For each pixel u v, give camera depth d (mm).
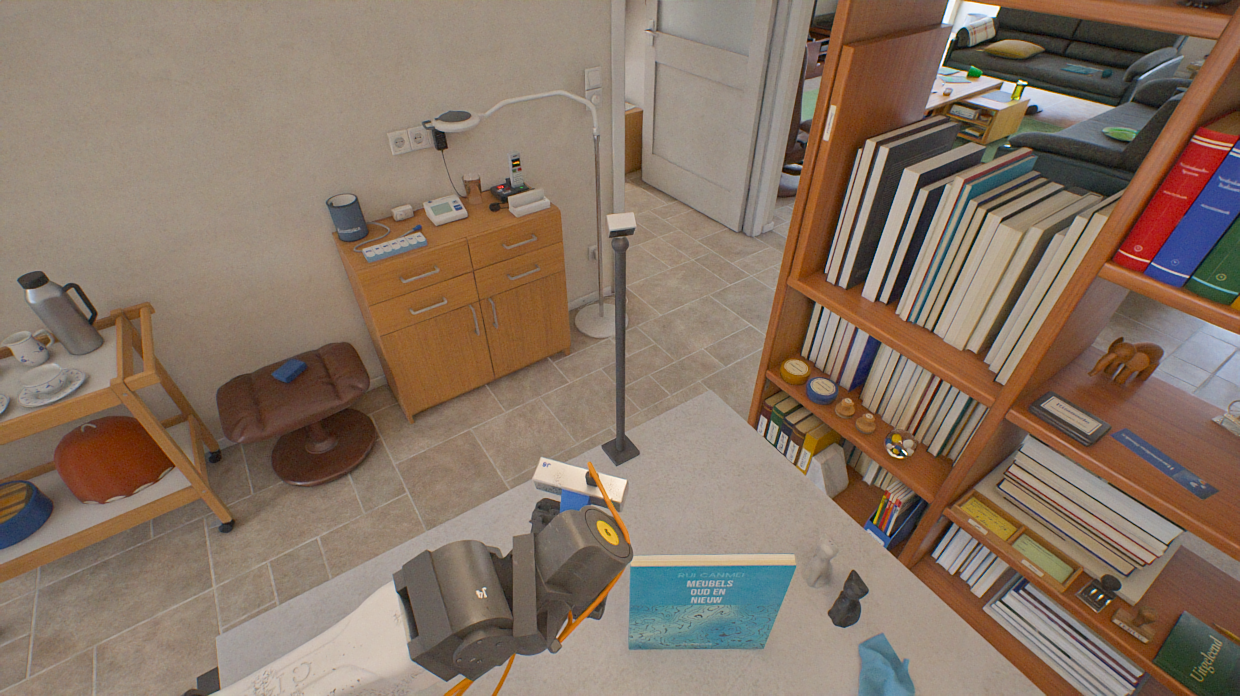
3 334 1735
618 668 879
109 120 1609
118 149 1654
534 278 2358
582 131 2500
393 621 389
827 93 1141
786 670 874
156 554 1983
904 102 1252
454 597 392
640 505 1100
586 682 864
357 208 2027
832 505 1096
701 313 3008
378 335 2107
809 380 1559
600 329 2876
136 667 1703
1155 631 1058
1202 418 1052
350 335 2399
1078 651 1281
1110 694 1247
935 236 1149
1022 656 1348
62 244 1699
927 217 1196
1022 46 5185
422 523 2067
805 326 1627
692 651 896
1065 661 1307
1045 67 5028
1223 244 756
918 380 1344
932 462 1382
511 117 2280
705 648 897
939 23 1214
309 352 2220
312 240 2101
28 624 1803
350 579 992
